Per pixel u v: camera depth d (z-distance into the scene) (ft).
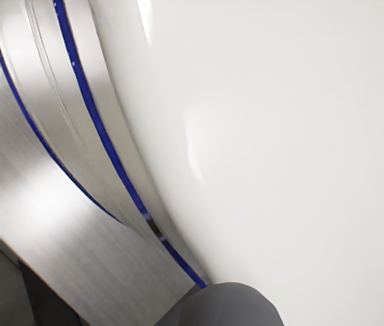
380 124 0.450
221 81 0.345
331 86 0.402
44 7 0.443
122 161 0.436
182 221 0.381
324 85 0.397
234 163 0.370
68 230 1.044
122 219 0.759
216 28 0.332
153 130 0.337
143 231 0.617
